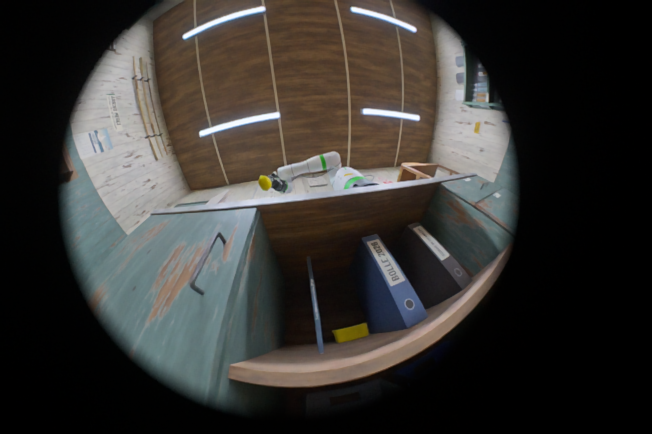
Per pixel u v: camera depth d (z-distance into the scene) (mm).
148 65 876
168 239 258
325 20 915
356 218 408
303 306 507
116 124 713
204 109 1601
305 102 1642
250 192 1870
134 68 648
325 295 543
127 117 855
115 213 772
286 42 1149
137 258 185
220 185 2322
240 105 1631
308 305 508
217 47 1096
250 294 205
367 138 1900
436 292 199
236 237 262
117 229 765
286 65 1347
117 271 133
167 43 835
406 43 889
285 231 429
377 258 315
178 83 1296
